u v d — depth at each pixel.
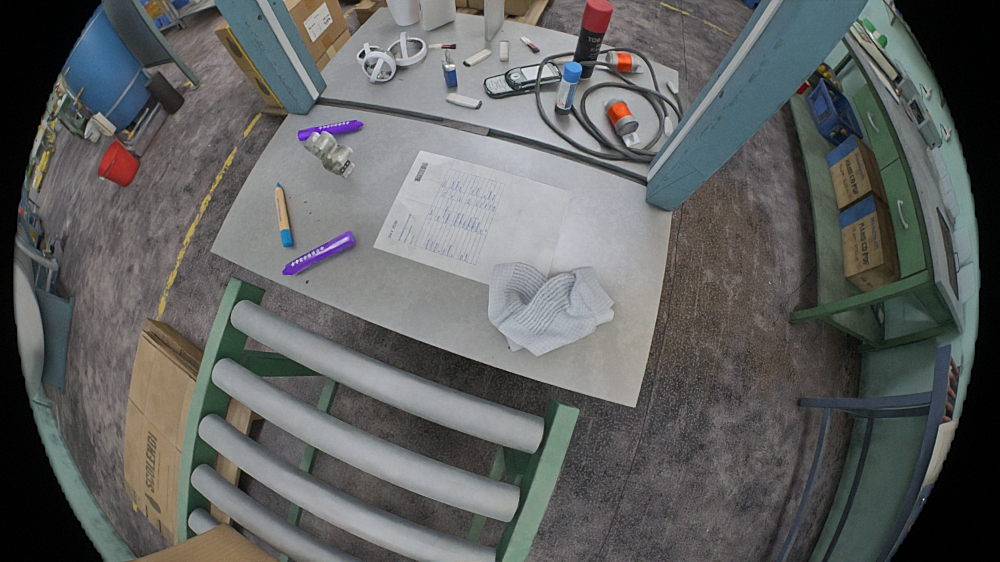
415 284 0.408
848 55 1.097
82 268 1.108
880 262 0.759
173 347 0.906
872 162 0.888
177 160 1.296
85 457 0.749
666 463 0.967
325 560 0.309
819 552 0.731
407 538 0.326
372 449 0.357
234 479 0.796
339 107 0.504
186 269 1.125
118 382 0.951
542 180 0.451
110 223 1.196
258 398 0.363
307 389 1.018
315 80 0.465
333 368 0.378
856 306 0.745
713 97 0.268
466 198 0.441
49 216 1.256
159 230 1.178
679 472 0.956
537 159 0.460
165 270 1.121
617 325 0.398
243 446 0.349
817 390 1.020
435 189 0.444
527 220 0.433
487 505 0.338
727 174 1.290
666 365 1.061
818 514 0.844
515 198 0.442
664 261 0.422
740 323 1.103
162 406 0.772
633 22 1.593
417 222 0.430
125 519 0.704
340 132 0.465
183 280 1.110
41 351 0.544
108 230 1.182
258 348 1.048
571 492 0.945
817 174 1.113
